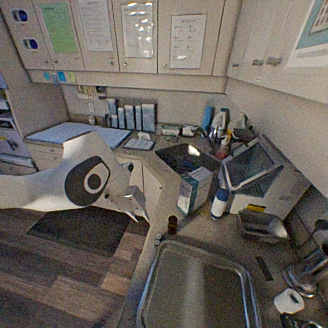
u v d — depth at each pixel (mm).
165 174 992
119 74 1191
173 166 1381
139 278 500
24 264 1301
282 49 328
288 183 575
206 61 1002
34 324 1003
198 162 1372
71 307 1078
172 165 1395
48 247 1427
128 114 1605
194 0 862
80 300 1111
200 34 934
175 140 1448
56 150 1387
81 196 269
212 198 803
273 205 646
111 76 1213
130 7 943
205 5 863
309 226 576
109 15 989
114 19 994
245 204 679
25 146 1487
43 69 1314
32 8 1068
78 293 1145
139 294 464
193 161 1430
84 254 1382
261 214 657
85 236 1514
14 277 1220
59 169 279
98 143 338
